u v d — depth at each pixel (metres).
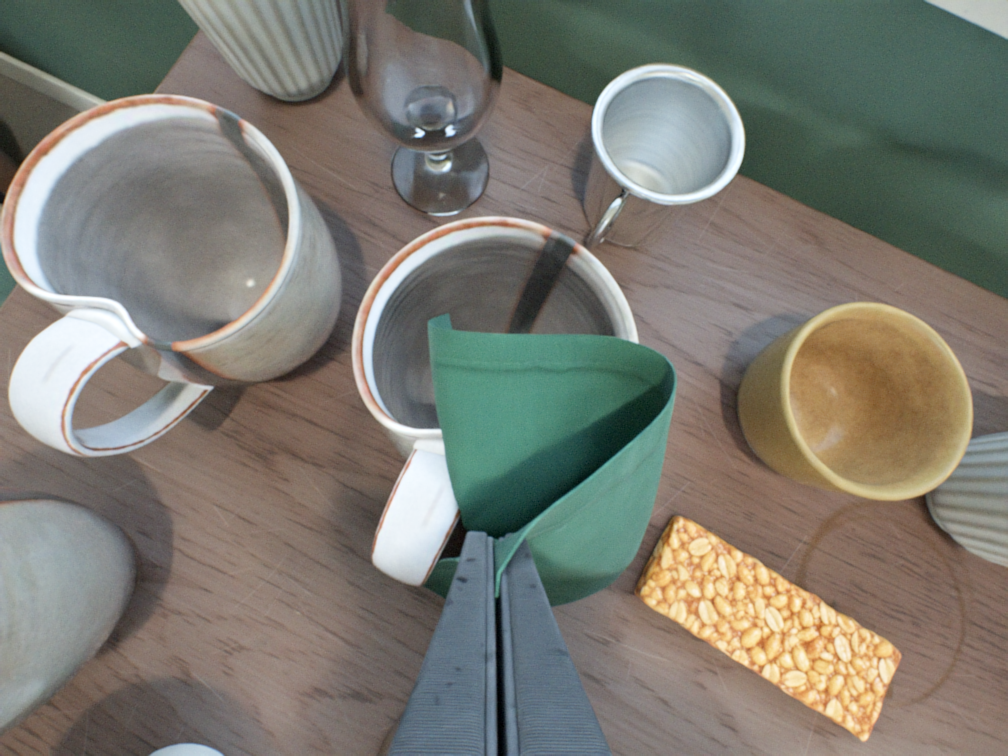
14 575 0.150
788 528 0.251
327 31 0.242
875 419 0.240
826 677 0.225
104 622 0.185
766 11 0.288
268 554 0.235
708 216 0.279
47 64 0.914
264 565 0.234
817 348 0.247
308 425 0.246
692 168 0.253
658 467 0.126
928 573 0.251
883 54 0.281
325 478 0.242
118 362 0.247
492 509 0.138
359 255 0.264
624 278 0.270
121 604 0.199
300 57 0.240
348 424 0.248
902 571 0.250
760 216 0.281
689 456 0.254
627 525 0.125
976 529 0.221
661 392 0.133
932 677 0.242
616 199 0.213
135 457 0.239
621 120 0.244
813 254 0.279
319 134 0.275
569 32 0.360
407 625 0.233
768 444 0.216
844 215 0.403
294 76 0.249
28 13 0.744
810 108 0.331
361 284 0.261
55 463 0.237
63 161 0.159
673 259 0.273
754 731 0.233
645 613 0.240
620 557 0.135
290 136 0.274
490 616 0.070
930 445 0.208
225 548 0.234
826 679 0.225
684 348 0.265
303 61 0.243
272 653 0.227
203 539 0.234
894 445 0.225
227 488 0.239
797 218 0.282
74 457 0.238
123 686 0.221
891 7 0.258
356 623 0.232
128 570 0.207
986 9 0.231
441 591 0.222
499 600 0.077
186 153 0.184
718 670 0.237
